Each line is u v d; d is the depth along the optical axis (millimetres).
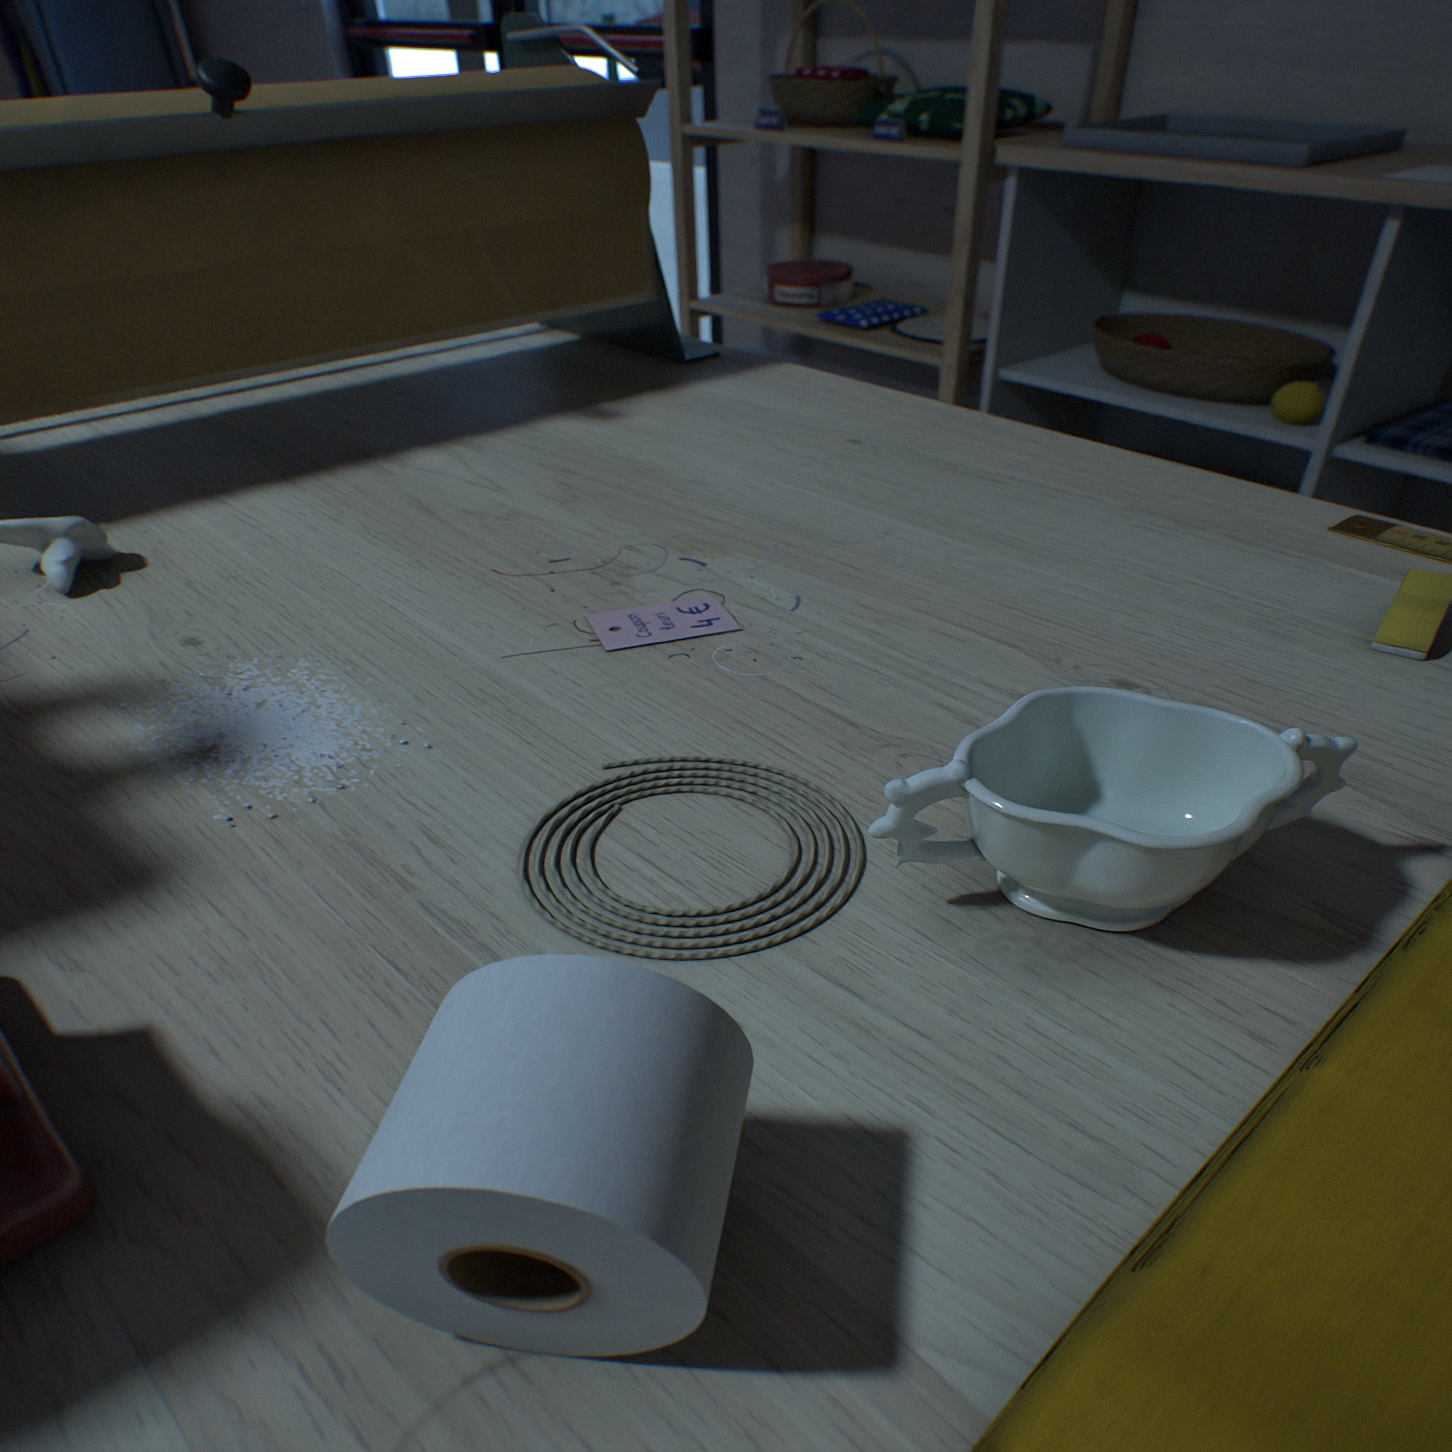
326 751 417
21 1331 238
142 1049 301
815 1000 312
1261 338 2013
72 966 327
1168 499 605
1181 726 345
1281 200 1952
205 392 788
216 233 602
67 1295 245
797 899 344
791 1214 258
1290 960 323
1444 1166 260
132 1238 256
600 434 704
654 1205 201
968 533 572
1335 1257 243
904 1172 267
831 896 348
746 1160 270
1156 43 1991
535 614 505
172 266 598
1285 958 323
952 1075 291
